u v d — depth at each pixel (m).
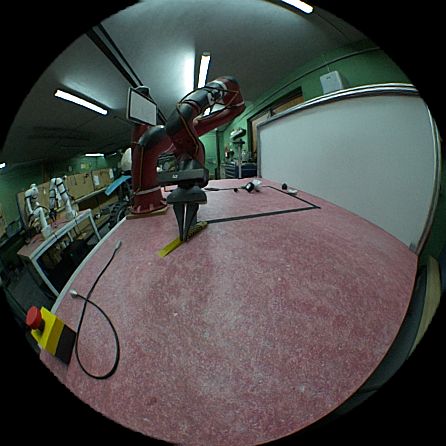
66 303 0.093
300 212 0.466
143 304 0.158
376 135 0.203
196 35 0.388
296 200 0.608
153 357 0.083
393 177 0.187
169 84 1.341
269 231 0.356
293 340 0.101
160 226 0.419
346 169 0.425
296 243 0.292
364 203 0.359
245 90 1.810
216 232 0.368
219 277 0.220
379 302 0.082
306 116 0.558
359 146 0.312
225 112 0.530
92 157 4.111
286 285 0.188
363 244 0.232
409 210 0.130
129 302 0.155
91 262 0.227
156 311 0.151
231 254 0.278
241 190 0.836
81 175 1.832
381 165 0.231
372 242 0.226
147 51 0.444
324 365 0.052
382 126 0.154
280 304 0.157
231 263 0.253
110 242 0.323
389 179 0.209
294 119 0.669
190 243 0.323
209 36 0.426
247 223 0.408
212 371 0.077
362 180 0.349
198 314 0.153
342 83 0.395
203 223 0.414
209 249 0.298
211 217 0.465
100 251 0.276
